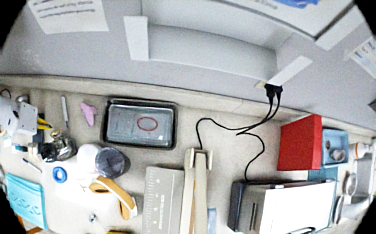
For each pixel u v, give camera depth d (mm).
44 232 1090
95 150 542
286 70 263
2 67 417
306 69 383
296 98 559
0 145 501
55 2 214
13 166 504
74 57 424
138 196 603
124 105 673
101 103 662
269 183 600
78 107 641
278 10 161
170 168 649
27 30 266
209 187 653
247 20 272
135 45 245
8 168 491
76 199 552
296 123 651
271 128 754
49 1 205
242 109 676
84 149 534
